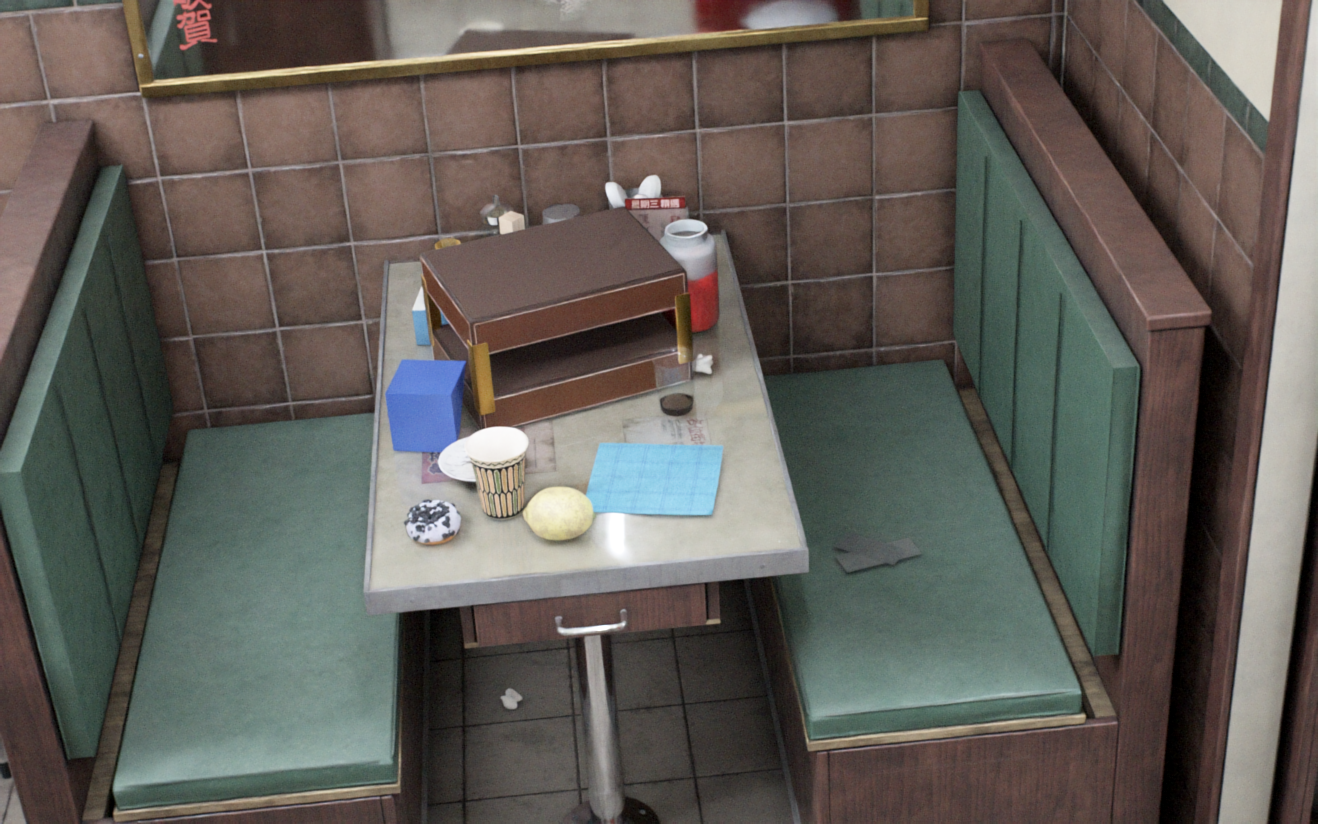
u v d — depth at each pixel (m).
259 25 3.373
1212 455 2.924
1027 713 2.996
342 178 3.542
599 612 2.826
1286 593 2.851
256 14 3.363
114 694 3.204
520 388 3.093
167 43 3.376
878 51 3.505
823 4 3.440
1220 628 2.920
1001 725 2.997
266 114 3.467
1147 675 2.970
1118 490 2.812
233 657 3.160
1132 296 2.715
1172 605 2.908
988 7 3.481
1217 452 2.900
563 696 3.748
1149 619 2.917
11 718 2.832
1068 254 2.996
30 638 2.774
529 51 3.430
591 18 3.417
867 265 3.716
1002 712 2.989
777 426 3.646
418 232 3.604
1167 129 2.991
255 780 2.932
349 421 3.745
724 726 3.650
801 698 3.046
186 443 3.714
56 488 2.820
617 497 2.931
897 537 3.333
